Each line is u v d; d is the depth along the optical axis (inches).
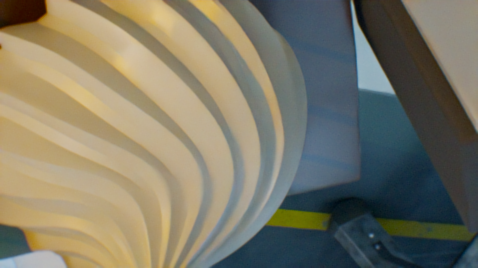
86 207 4.18
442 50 4.17
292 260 89.50
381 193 86.02
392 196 86.81
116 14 4.20
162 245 4.20
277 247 87.37
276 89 4.47
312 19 4.86
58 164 4.12
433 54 4.23
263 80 4.31
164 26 4.18
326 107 5.27
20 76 4.22
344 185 83.67
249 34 4.45
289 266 90.06
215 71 4.18
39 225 4.31
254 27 4.45
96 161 4.14
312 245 88.69
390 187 85.77
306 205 84.16
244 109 4.21
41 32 4.23
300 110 4.64
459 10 4.26
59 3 4.22
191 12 4.28
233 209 4.38
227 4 4.48
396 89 4.94
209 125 4.16
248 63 4.30
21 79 4.20
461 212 4.54
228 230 4.38
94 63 4.11
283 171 4.55
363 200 85.99
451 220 92.35
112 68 4.13
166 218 4.20
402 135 81.05
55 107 4.11
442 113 4.09
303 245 88.29
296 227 85.94
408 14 4.36
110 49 4.15
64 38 4.19
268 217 4.69
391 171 84.16
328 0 4.80
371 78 23.43
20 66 4.25
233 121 4.22
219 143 4.20
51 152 4.14
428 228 92.08
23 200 4.34
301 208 84.26
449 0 4.30
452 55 4.14
